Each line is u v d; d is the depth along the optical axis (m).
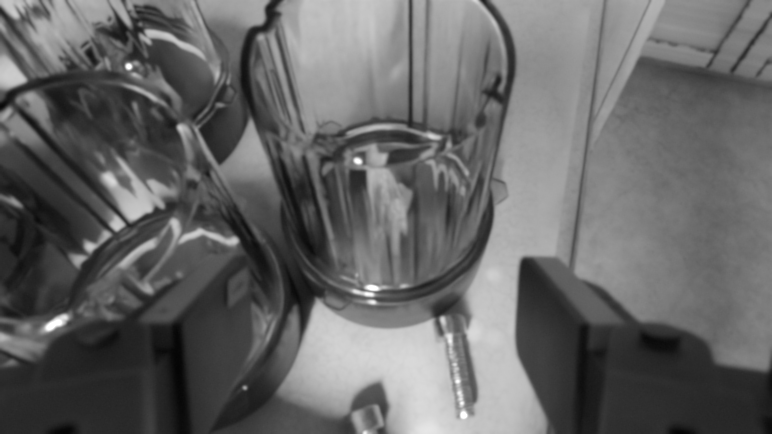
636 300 1.159
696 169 1.308
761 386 0.068
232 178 0.258
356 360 0.217
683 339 0.070
